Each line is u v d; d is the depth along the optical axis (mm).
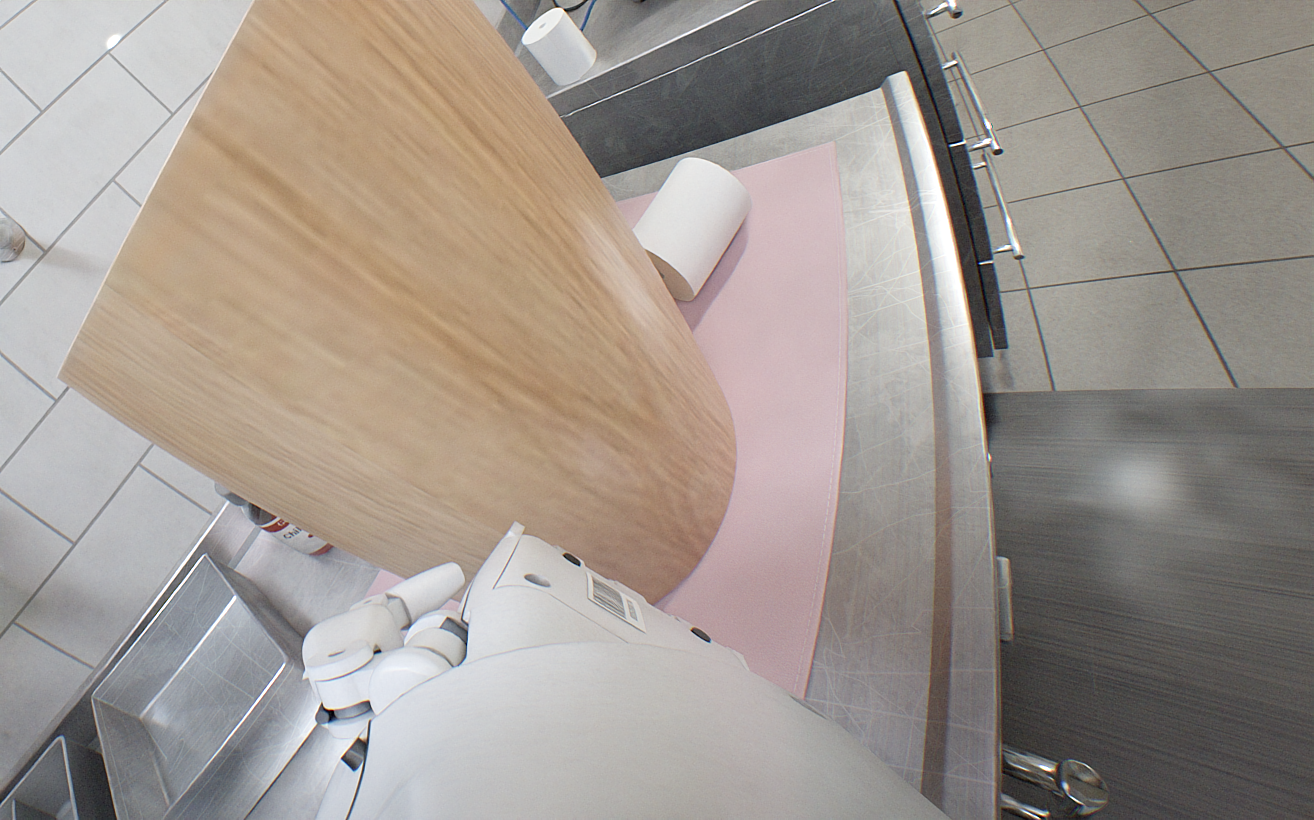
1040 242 445
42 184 537
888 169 221
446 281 142
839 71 405
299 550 402
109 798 269
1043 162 486
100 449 478
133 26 632
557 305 154
